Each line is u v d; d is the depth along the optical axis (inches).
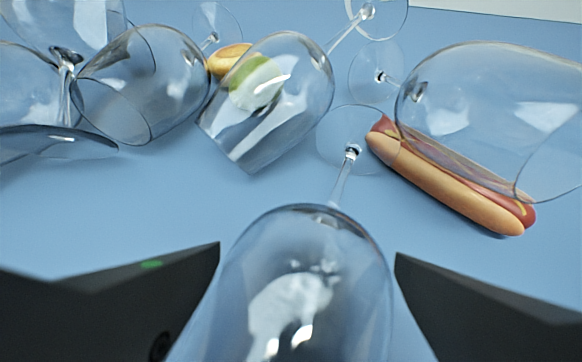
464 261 6.88
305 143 9.61
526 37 18.34
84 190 7.69
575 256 7.16
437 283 2.79
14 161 8.27
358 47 15.58
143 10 17.60
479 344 2.23
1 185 7.64
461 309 2.44
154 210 7.37
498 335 2.05
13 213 7.06
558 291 6.49
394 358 5.37
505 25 19.81
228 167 8.61
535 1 20.29
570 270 6.88
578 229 7.76
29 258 6.29
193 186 8.01
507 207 6.85
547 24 20.54
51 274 6.08
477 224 7.68
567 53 16.81
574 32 19.64
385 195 8.20
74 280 2.00
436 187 7.53
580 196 8.64
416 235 7.32
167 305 2.65
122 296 2.06
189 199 7.69
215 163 8.70
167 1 19.07
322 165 8.92
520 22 20.49
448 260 6.87
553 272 6.82
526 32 19.03
